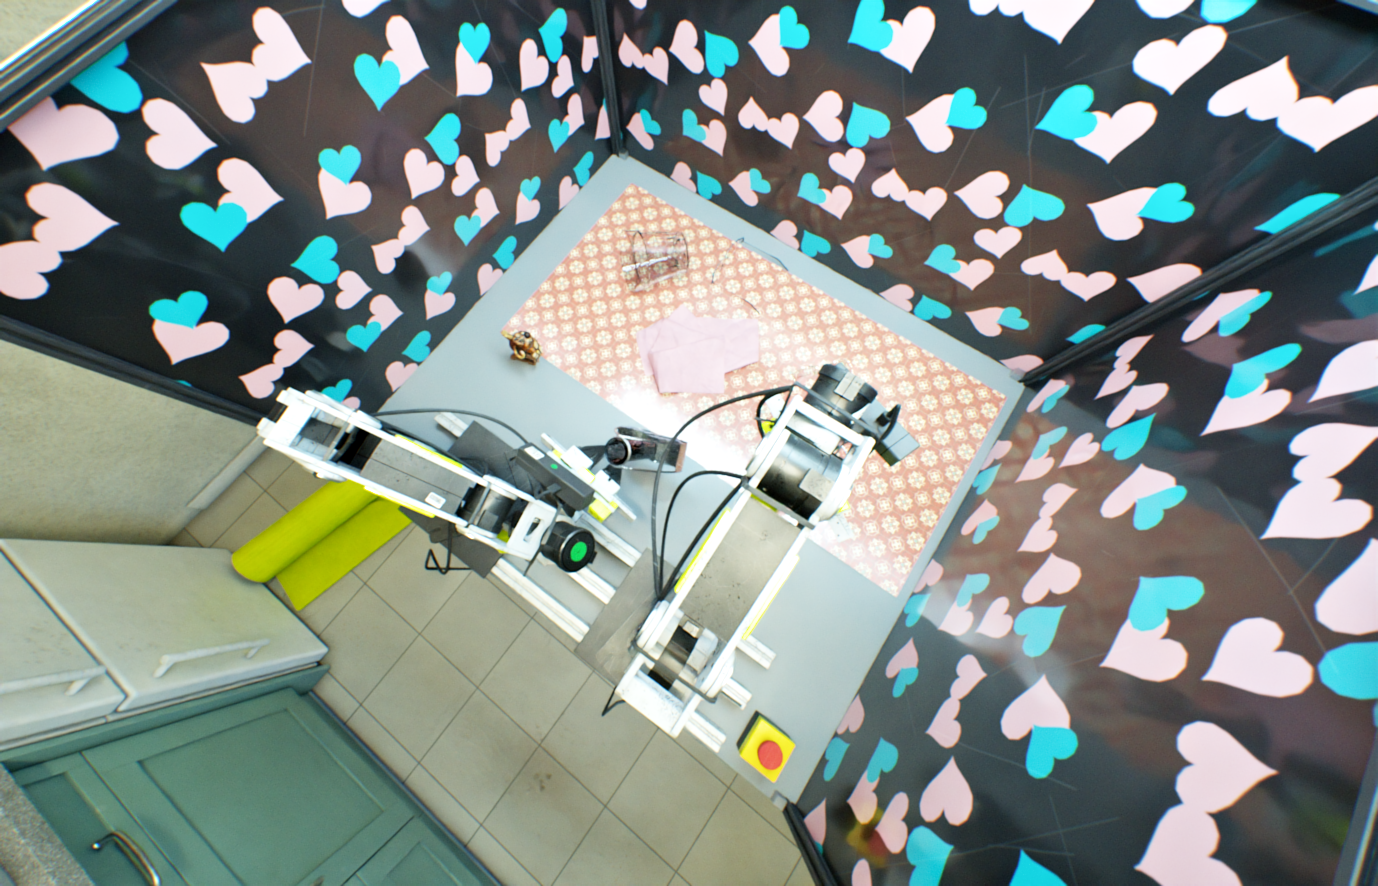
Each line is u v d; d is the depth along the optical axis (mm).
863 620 870
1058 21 538
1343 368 421
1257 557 389
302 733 1431
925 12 602
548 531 604
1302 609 342
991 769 493
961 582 755
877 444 491
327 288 754
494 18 730
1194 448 511
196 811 1057
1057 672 494
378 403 993
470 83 758
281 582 1782
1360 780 270
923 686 680
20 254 467
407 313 920
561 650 1702
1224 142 537
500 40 759
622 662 817
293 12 533
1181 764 350
